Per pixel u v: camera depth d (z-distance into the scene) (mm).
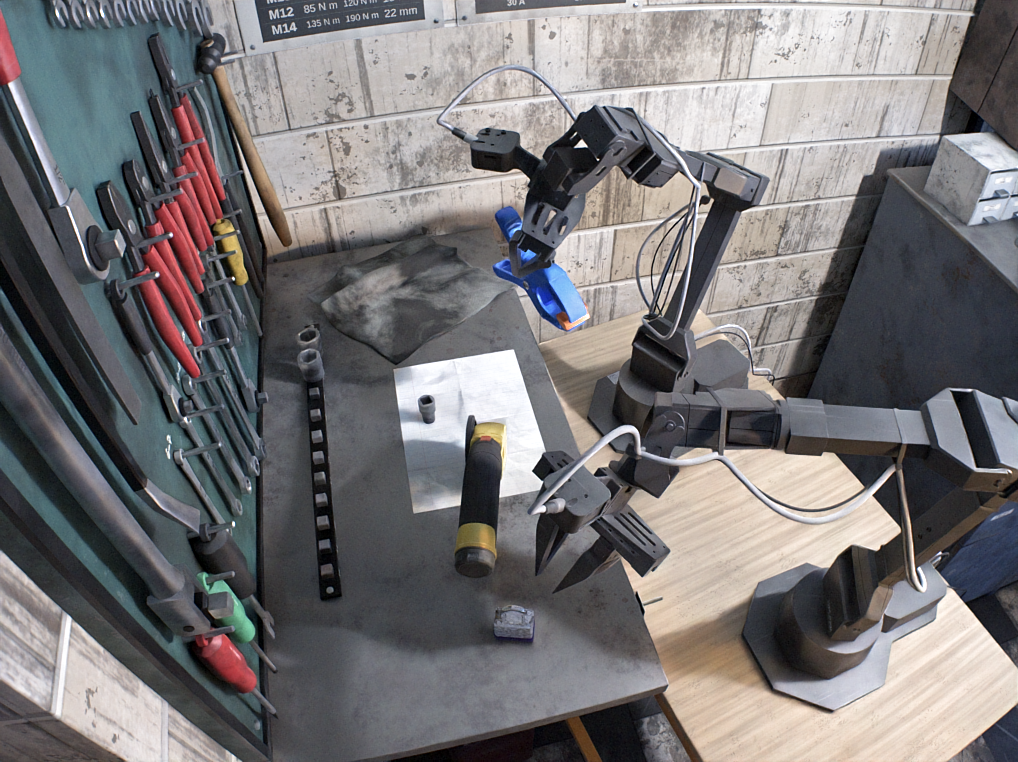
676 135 1235
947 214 1210
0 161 291
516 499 847
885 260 1413
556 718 670
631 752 1573
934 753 767
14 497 286
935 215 1222
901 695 826
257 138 1049
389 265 1132
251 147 928
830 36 1150
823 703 820
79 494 329
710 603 936
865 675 841
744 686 851
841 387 1665
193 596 432
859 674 843
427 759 1568
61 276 347
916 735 786
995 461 544
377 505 843
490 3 988
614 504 630
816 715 818
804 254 1532
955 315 1237
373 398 967
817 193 1411
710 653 885
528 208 740
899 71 1233
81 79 442
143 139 560
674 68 1137
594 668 698
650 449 611
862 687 830
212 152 816
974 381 1215
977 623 888
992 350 1156
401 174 1161
